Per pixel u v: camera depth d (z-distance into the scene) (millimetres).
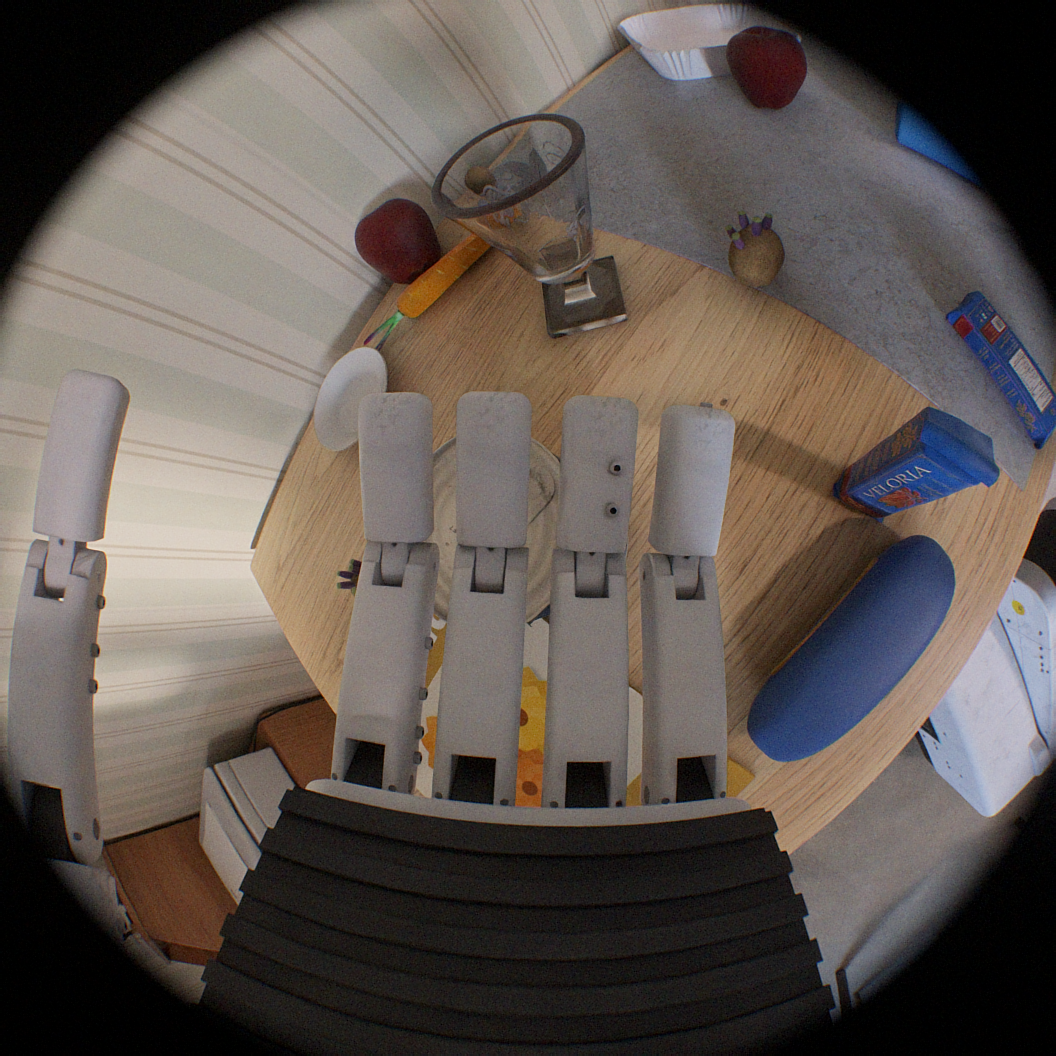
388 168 274
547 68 262
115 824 417
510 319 294
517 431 67
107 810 389
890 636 142
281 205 233
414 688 68
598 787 59
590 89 274
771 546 206
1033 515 116
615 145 258
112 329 185
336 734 61
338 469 369
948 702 357
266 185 209
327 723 751
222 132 145
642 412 245
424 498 74
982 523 139
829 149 169
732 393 220
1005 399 125
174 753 509
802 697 160
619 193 256
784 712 165
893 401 171
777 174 195
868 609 150
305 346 356
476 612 71
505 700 64
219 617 469
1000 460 130
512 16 182
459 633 69
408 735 63
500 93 267
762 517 209
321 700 795
